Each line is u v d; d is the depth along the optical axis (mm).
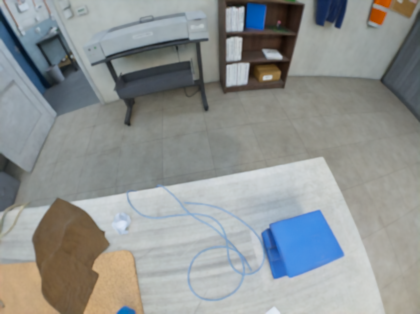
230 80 1889
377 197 1275
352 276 282
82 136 1726
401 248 1008
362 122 1785
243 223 359
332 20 1436
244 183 409
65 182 1406
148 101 1984
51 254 299
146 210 375
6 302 208
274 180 411
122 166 1496
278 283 291
